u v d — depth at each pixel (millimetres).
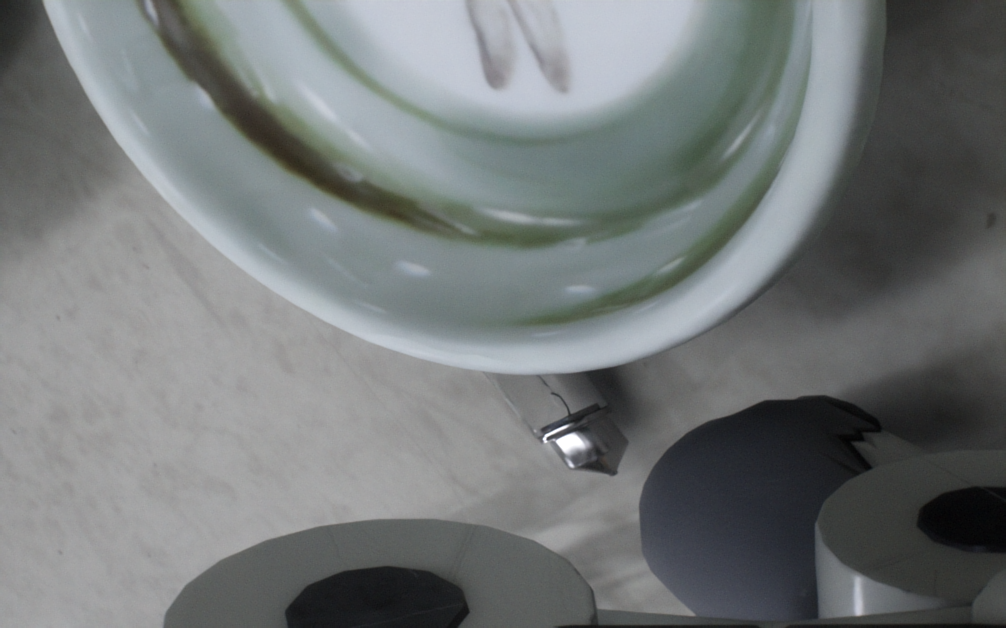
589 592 138
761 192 202
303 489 294
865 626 133
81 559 336
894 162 215
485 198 235
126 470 319
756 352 236
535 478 265
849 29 182
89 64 245
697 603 210
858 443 206
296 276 239
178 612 139
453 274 234
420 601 138
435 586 139
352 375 278
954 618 138
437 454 275
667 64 215
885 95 212
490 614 137
